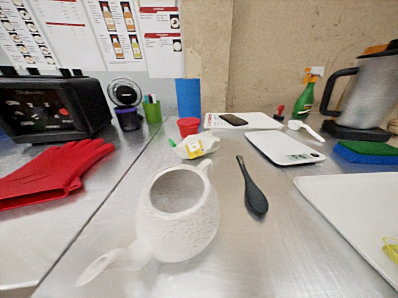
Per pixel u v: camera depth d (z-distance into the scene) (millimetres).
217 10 591
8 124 453
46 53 764
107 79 817
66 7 682
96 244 211
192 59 668
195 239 164
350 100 463
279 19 701
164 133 567
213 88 730
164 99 868
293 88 847
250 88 844
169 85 830
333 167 353
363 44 756
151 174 341
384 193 280
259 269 180
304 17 700
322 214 236
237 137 516
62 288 175
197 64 677
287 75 814
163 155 417
